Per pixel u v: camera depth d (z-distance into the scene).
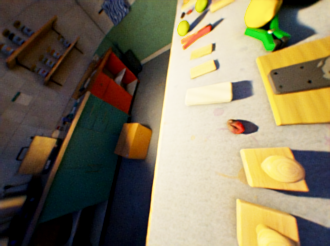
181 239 0.182
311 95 0.145
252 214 0.131
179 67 0.371
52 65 1.143
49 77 1.089
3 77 0.875
